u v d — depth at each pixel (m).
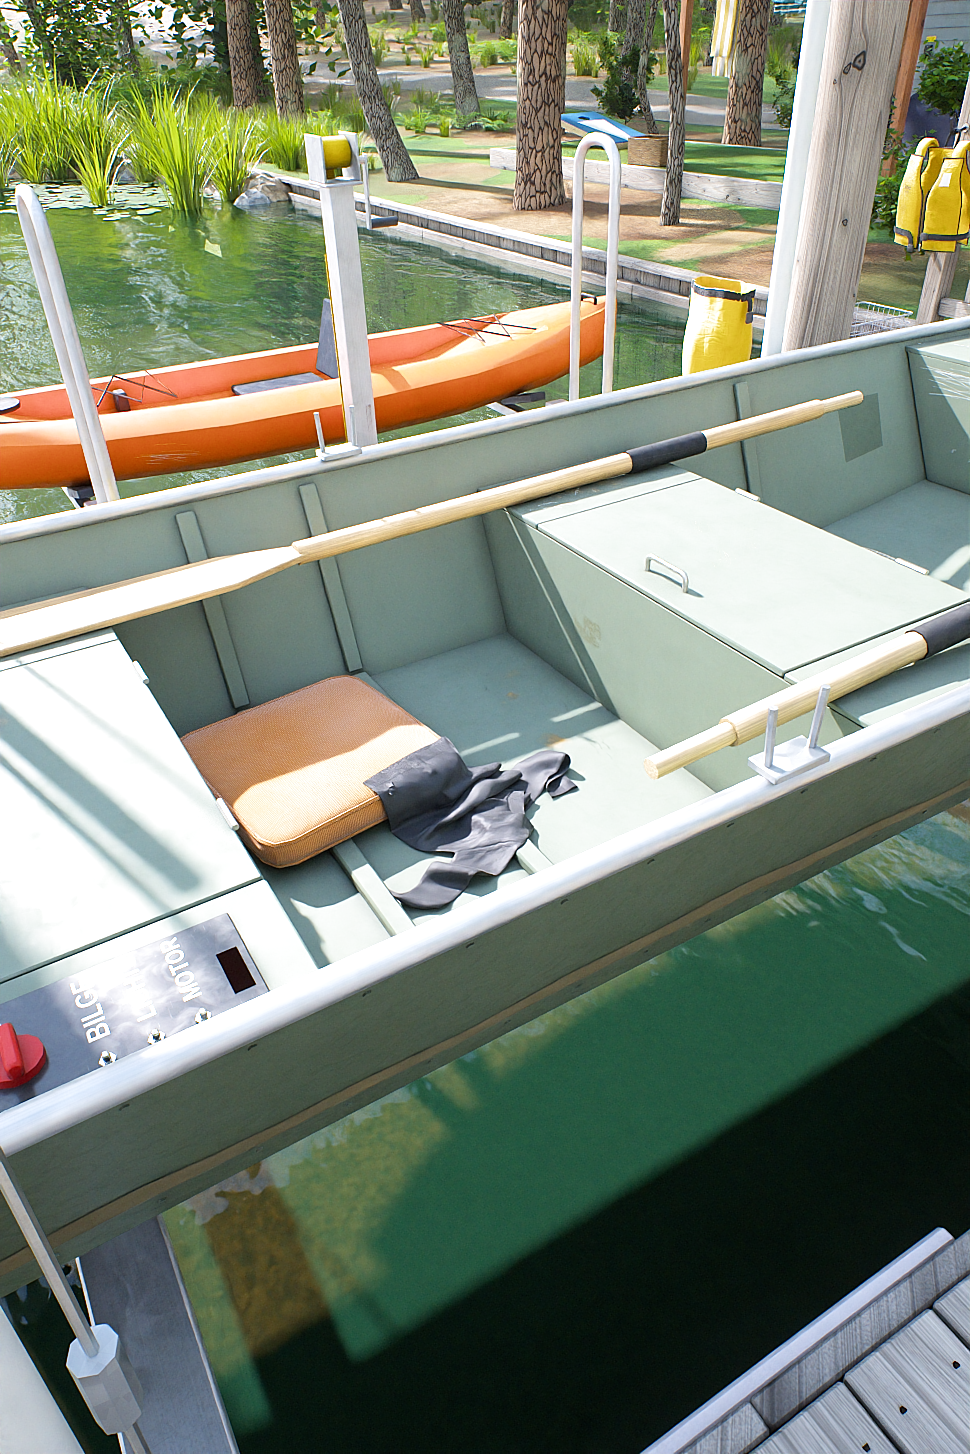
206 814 1.242
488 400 4.087
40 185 15.200
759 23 11.839
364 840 1.637
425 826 1.656
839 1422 1.090
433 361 3.865
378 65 29.773
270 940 1.066
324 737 1.731
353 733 1.738
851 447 2.564
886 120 2.710
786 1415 1.112
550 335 4.113
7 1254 0.975
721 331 3.776
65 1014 0.988
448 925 0.913
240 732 1.753
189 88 22.309
